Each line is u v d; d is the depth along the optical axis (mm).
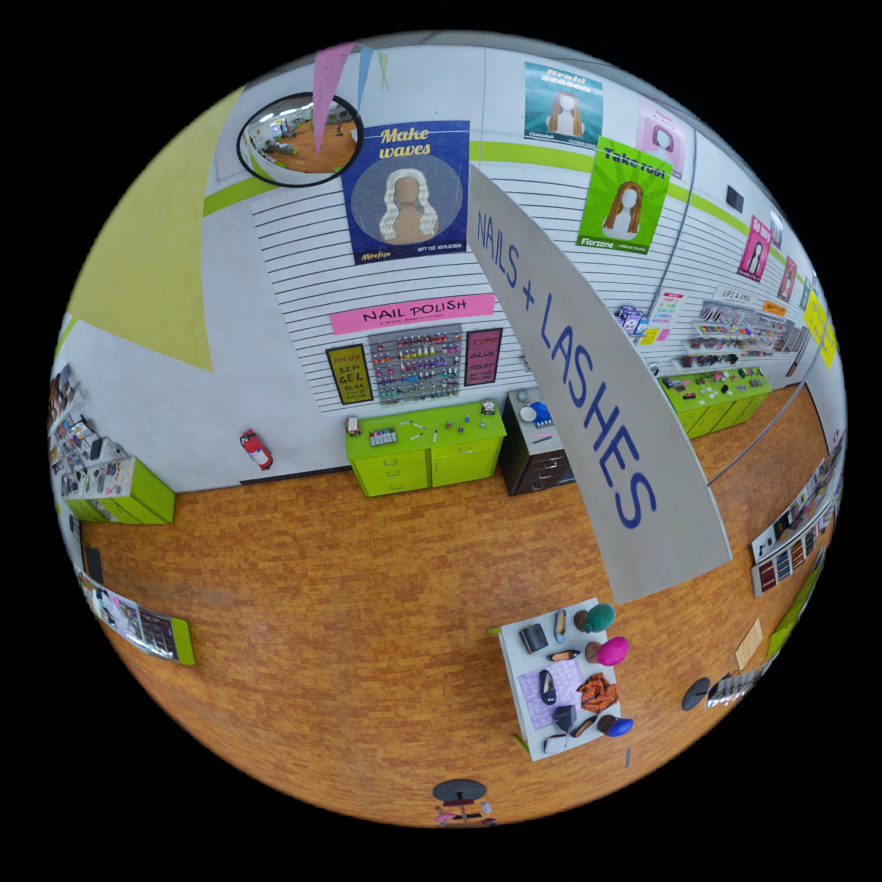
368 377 2469
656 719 1921
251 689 2176
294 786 1298
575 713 1571
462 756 1974
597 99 915
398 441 2767
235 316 1762
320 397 2547
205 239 1277
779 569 2140
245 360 2063
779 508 3142
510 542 3156
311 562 2993
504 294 676
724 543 209
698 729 1423
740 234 1629
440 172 1354
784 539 2398
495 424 2866
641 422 327
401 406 2843
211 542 2994
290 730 1973
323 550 3065
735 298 2303
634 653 2476
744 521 3123
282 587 2834
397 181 1358
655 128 998
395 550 3100
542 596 2870
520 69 790
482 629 2716
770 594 2435
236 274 1538
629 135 1120
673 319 2488
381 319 2076
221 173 990
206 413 2360
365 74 334
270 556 2989
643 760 1464
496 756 1960
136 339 73
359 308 1991
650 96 630
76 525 2346
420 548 3118
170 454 2649
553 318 489
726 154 829
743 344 2800
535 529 3223
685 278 2107
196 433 2517
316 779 1549
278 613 2689
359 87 341
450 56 704
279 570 2922
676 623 2583
